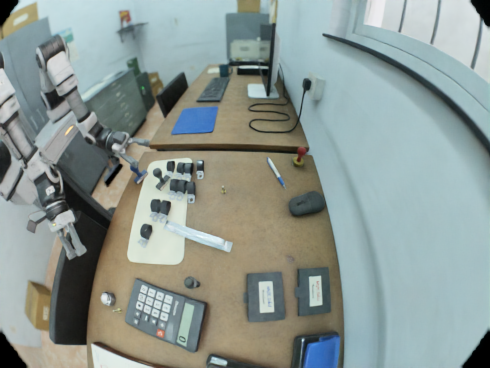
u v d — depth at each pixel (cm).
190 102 85.5
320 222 42.8
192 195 46.5
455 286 5.5
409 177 17.6
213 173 53.3
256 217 44.1
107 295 25.9
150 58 228.3
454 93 9.1
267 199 47.6
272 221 43.3
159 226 41.3
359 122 30.7
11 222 40.5
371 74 23.7
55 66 17.0
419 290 11.3
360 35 29.0
